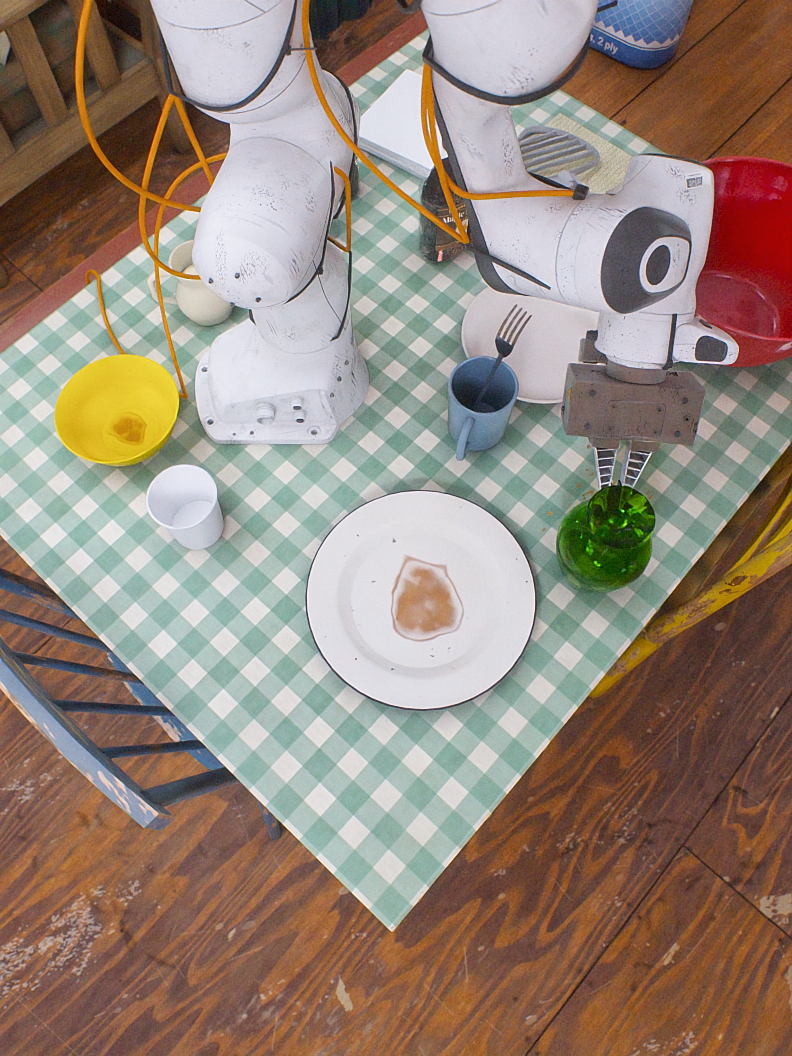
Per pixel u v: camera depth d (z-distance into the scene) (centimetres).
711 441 102.5
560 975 145.5
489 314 109.2
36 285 206.6
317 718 89.6
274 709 90.0
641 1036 141.5
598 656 92.0
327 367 94.8
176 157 222.9
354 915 149.7
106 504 99.7
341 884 151.8
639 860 153.0
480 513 96.7
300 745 88.4
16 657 87.1
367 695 88.4
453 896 150.9
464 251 114.4
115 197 217.5
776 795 157.3
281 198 68.6
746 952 146.5
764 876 151.6
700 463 101.4
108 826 155.9
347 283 87.8
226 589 95.4
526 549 97.1
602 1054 140.5
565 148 121.8
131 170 221.2
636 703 164.5
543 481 100.5
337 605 92.9
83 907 150.3
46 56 181.8
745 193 105.0
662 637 120.4
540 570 96.0
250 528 98.3
